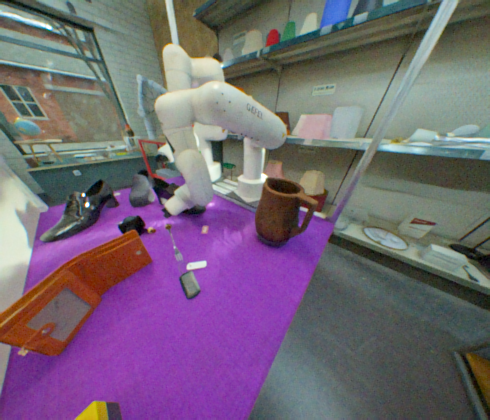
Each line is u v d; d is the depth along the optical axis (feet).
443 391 2.024
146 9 7.885
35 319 0.592
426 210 4.032
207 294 0.931
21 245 1.145
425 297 3.150
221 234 1.446
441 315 2.850
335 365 2.229
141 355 0.681
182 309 0.853
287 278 1.038
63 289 0.689
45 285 0.642
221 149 8.461
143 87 6.282
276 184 1.280
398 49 3.262
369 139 3.841
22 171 6.813
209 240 1.368
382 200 4.567
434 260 3.177
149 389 0.594
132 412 0.546
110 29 7.220
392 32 2.930
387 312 2.882
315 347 2.408
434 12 2.400
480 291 2.810
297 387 2.036
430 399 1.963
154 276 1.036
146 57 8.604
